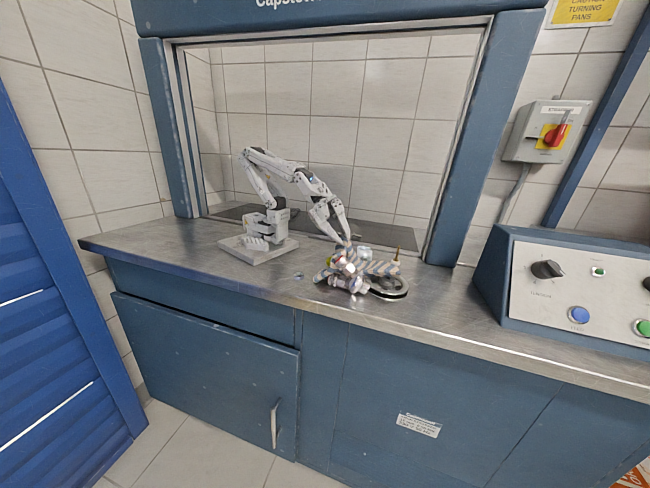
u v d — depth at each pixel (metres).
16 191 0.444
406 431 0.491
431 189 0.832
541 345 0.334
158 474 0.720
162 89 0.608
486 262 0.452
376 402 0.485
